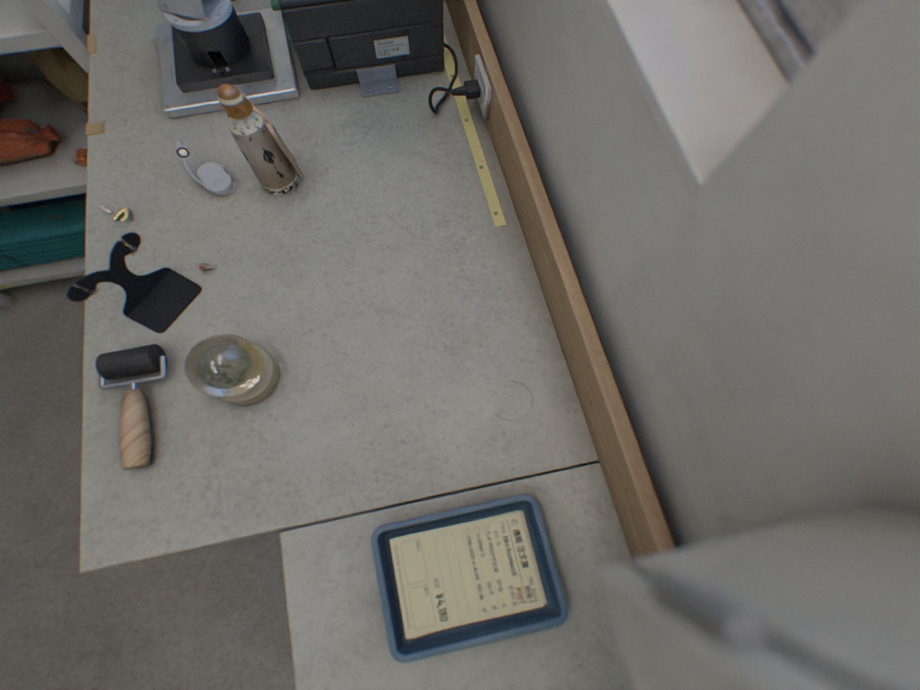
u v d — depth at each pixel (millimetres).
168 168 672
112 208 649
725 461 339
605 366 484
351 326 593
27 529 1291
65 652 1195
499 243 633
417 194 659
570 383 570
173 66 712
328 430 550
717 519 368
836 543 184
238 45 680
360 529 514
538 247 579
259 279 614
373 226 641
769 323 264
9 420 1389
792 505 280
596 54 386
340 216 646
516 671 471
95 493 525
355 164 675
